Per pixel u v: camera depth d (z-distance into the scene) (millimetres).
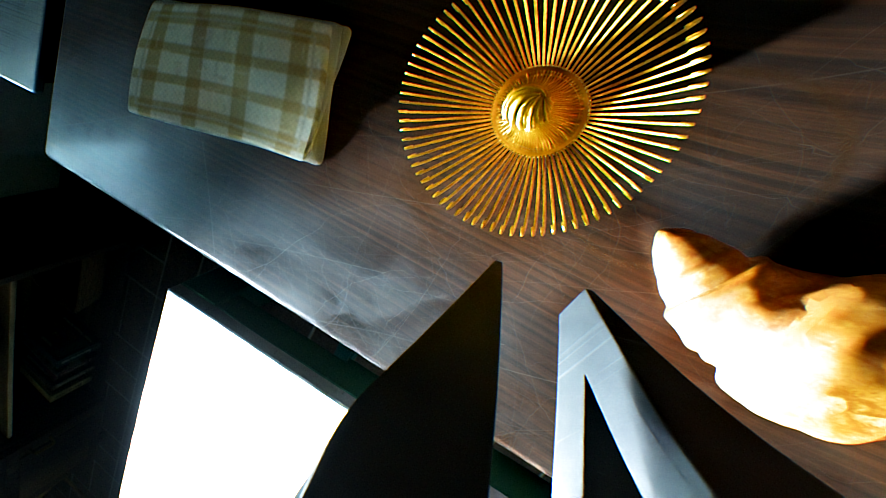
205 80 252
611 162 173
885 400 122
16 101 1378
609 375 75
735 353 145
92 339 1711
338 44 210
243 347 359
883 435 126
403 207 230
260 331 374
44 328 1691
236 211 289
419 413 59
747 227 156
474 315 77
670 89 158
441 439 56
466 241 216
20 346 1922
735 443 59
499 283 87
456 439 56
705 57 85
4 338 1344
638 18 157
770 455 58
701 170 159
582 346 86
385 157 228
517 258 204
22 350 1920
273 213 275
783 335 134
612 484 74
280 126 235
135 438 479
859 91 139
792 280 137
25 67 403
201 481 436
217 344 374
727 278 145
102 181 353
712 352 151
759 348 139
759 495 53
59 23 393
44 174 1611
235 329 365
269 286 290
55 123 367
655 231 171
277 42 221
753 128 149
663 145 101
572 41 170
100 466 2241
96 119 339
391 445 54
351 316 263
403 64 210
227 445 400
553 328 202
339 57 215
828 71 140
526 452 223
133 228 1633
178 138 300
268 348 355
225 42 237
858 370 123
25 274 1216
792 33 141
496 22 183
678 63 155
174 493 468
